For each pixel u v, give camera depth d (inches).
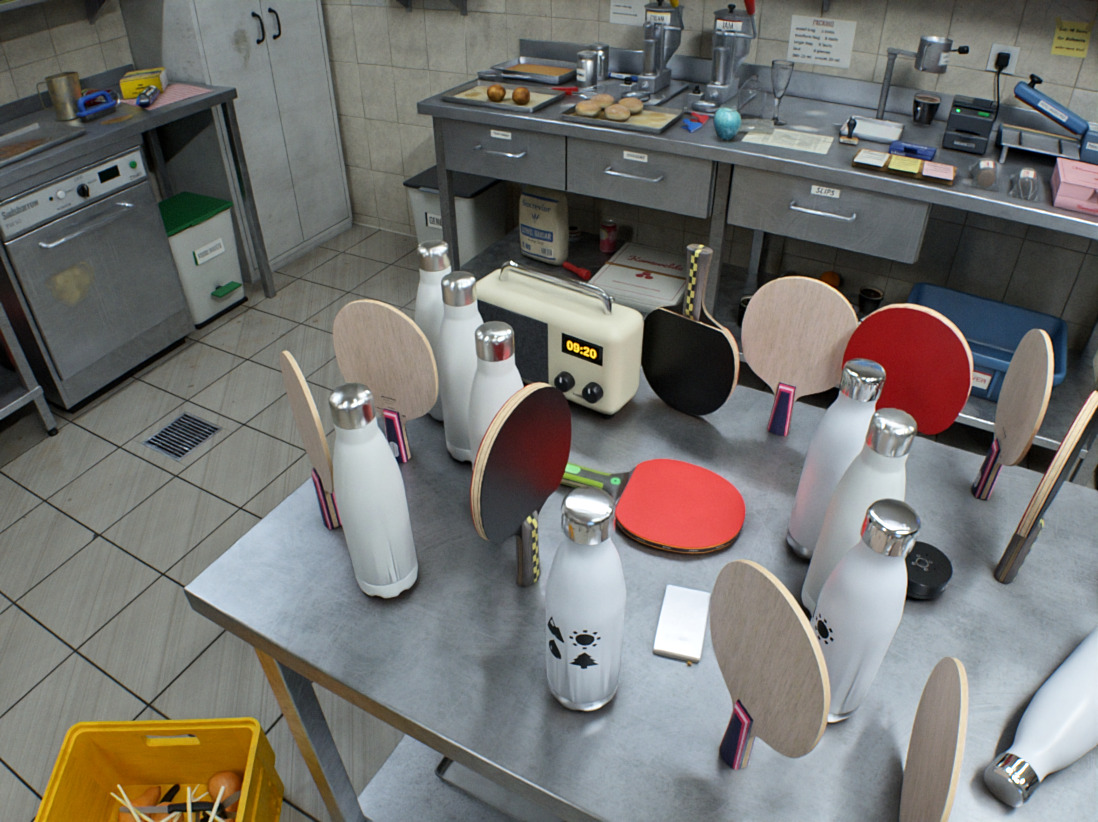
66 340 96.19
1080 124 78.68
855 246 80.95
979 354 84.76
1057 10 79.47
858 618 24.41
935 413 34.94
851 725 28.25
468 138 97.43
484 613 32.76
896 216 77.02
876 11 89.27
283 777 62.29
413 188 122.39
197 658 71.73
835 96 96.56
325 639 31.65
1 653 71.27
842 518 28.59
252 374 110.38
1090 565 34.19
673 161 85.83
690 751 27.61
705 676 30.16
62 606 76.27
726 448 41.36
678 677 30.15
